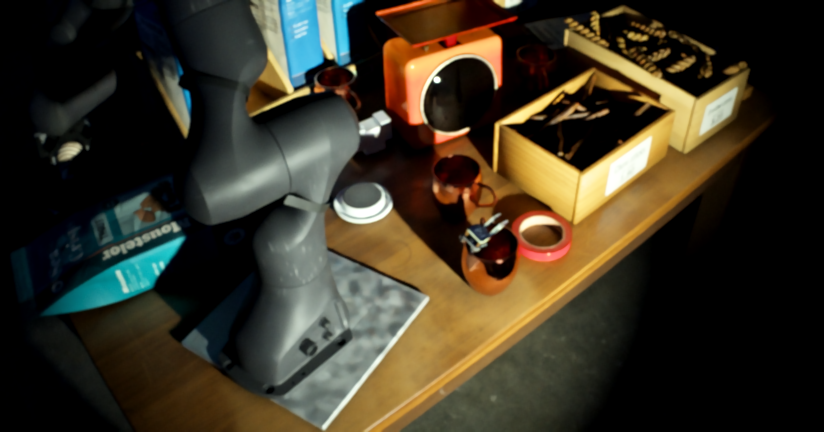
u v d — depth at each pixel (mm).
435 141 1443
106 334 1128
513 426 1783
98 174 1435
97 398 1855
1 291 2147
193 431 997
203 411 1022
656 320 2011
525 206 1326
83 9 974
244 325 1028
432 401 1190
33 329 2032
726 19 3156
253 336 1017
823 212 2316
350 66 1575
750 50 3120
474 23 1313
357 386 1044
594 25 1551
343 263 1221
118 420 1805
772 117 1527
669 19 3067
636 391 1841
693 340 1952
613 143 1345
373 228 1294
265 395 1025
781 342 1928
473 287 1161
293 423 1008
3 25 3604
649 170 1393
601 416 1792
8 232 2352
